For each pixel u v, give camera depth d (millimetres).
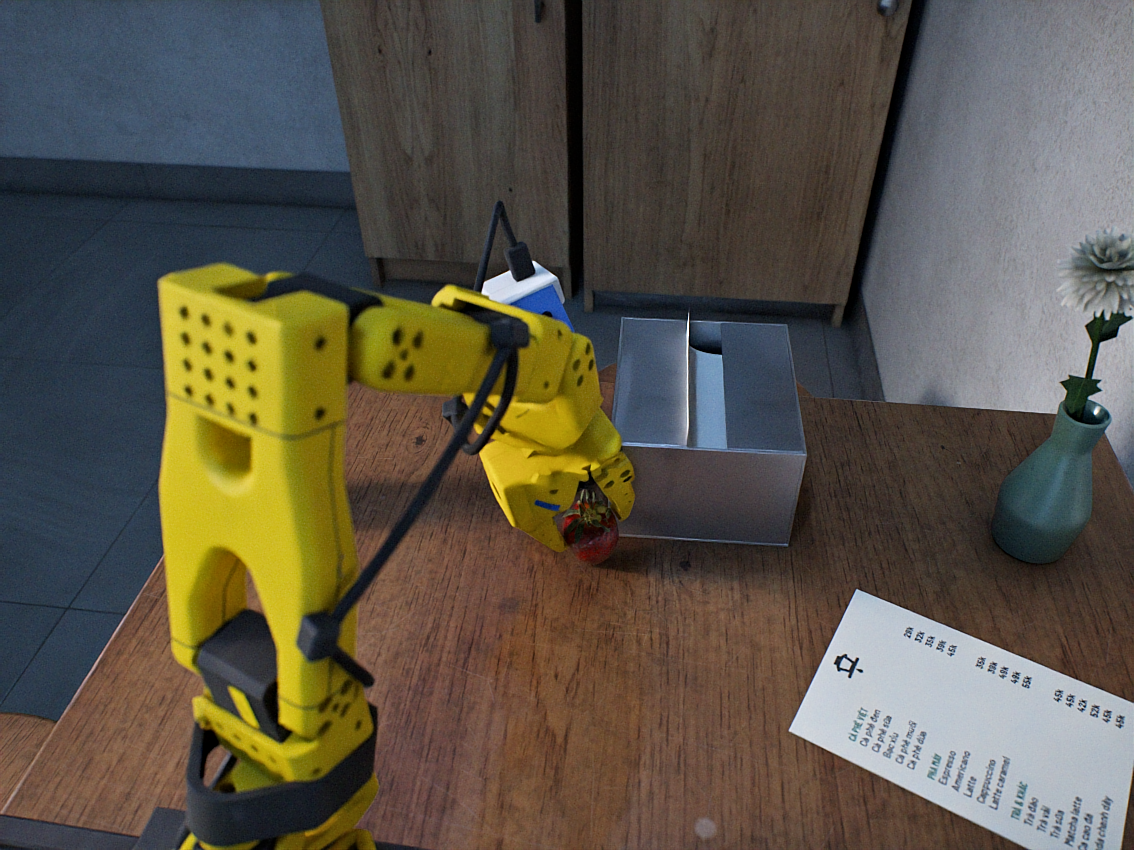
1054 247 904
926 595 515
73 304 2037
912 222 1477
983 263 1114
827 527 556
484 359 311
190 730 455
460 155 1815
